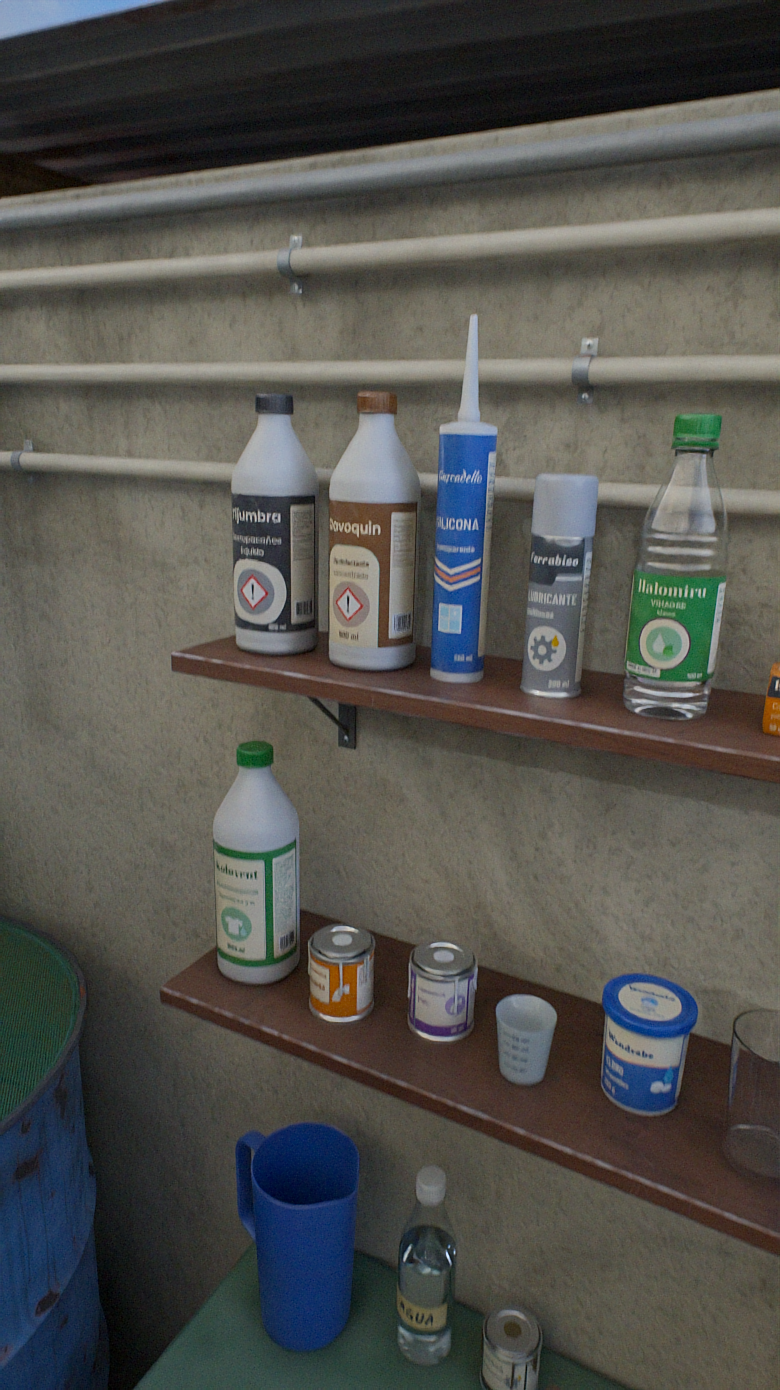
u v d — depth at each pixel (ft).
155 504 3.430
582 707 2.348
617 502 2.475
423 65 3.415
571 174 2.445
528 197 2.512
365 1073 2.670
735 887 2.703
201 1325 3.500
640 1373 3.319
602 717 2.267
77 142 4.447
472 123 3.968
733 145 2.168
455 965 2.778
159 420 3.323
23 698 4.081
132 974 4.184
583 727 2.213
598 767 2.821
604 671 2.736
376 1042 2.783
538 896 3.038
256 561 2.718
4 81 3.668
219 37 3.168
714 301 2.352
